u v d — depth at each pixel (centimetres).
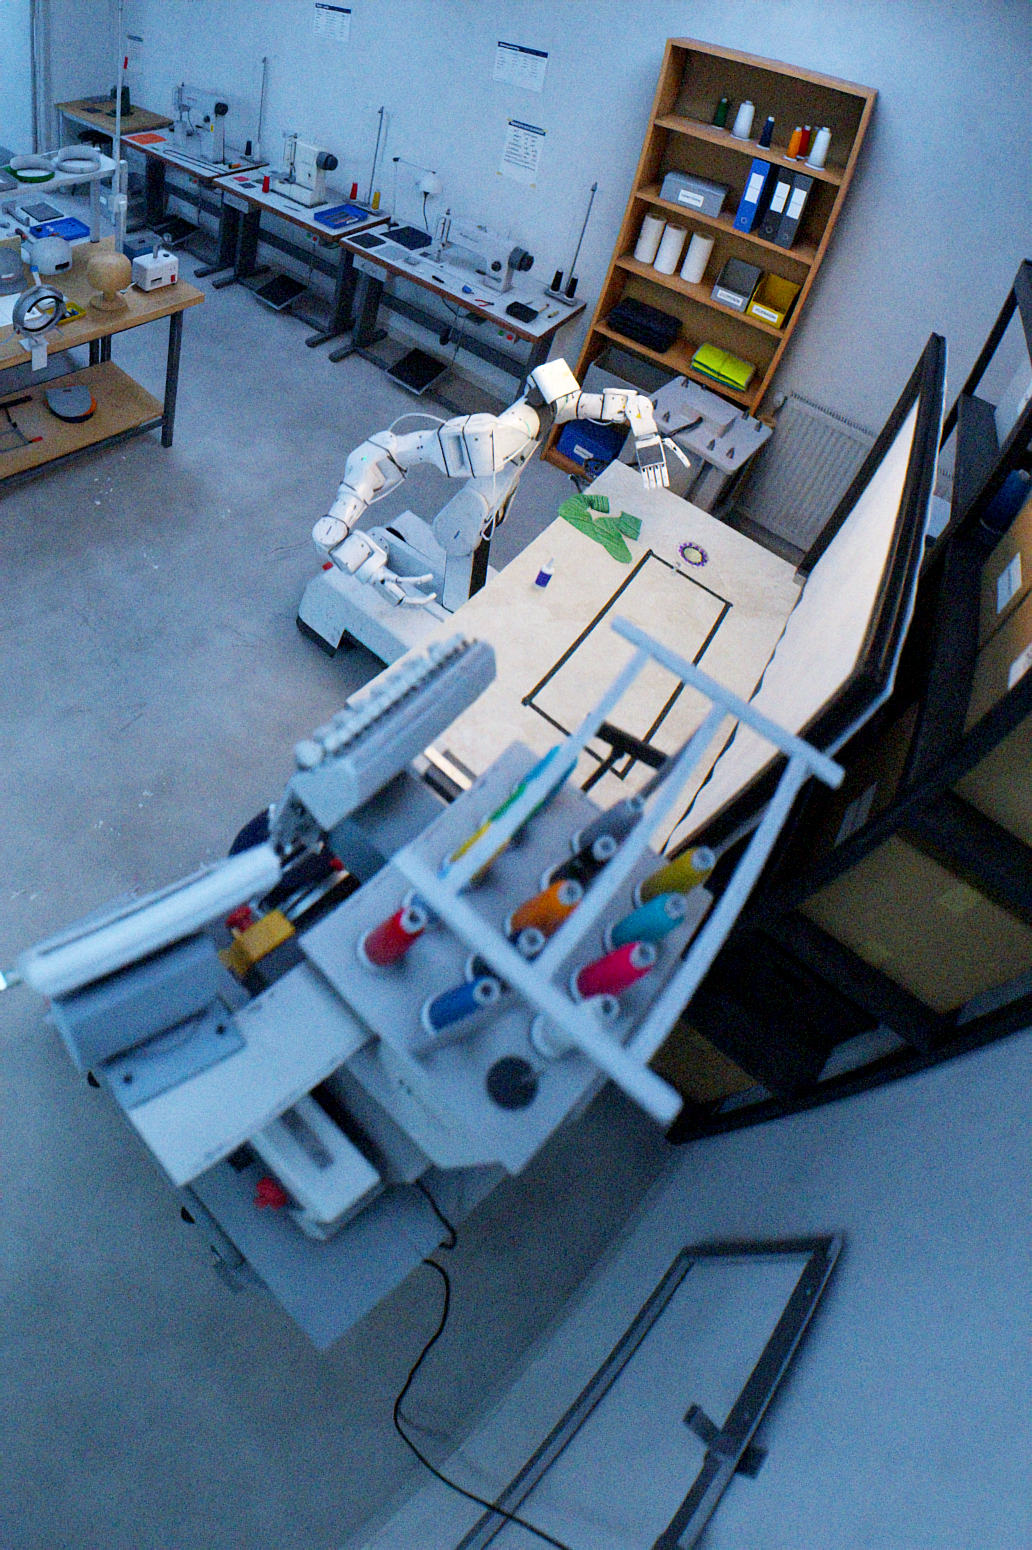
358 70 416.4
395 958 56.3
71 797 196.2
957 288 175.6
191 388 394.8
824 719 63.2
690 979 33.4
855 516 143.0
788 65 212.9
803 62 214.7
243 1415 50.2
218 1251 76.4
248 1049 55.4
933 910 53.8
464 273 349.8
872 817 64.0
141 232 578.2
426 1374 52.0
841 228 213.4
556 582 178.0
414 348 401.2
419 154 393.5
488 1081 44.7
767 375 227.7
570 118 311.4
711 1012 84.1
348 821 77.7
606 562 181.9
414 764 106.1
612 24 282.1
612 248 305.9
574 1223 72.9
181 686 233.2
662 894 55.3
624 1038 45.5
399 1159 53.0
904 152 187.1
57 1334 67.2
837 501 217.3
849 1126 48.1
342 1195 48.7
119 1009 51.1
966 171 167.6
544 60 315.6
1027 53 140.9
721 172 252.9
